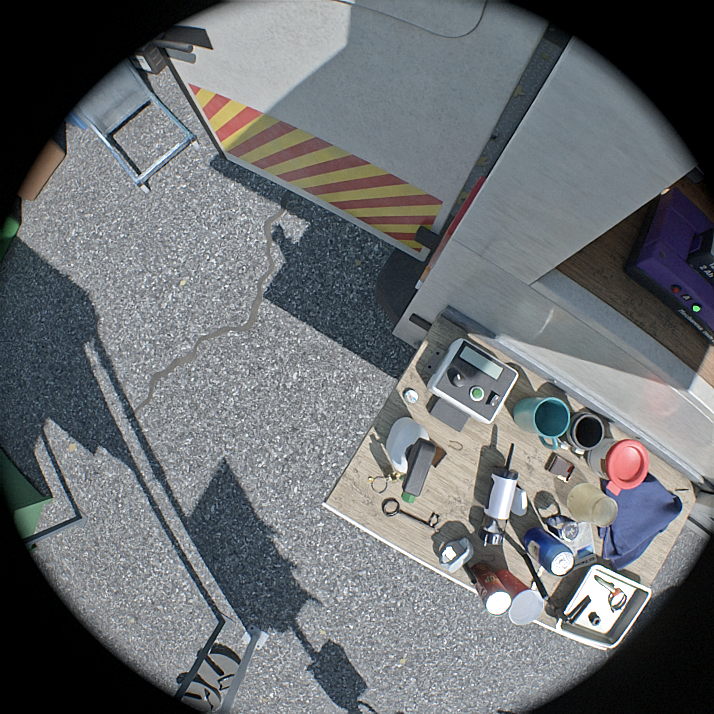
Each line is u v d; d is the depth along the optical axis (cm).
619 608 69.8
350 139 70.3
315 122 70.3
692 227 39.6
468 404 67.8
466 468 73.1
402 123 58.4
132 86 144.8
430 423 73.7
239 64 62.0
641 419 64.1
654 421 60.8
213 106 82.2
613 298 44.7
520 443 73.7
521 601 65.5
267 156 95.6
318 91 60.5
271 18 47.0
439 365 70.8
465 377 68.2
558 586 71.4
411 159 66.7
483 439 73.7
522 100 120.8
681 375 44.1
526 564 68.8
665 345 44.4
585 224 31.7
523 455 73.6
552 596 71.2
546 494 73.0
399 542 71.7
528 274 44.2
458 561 66.1
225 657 146.3
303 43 50.3
